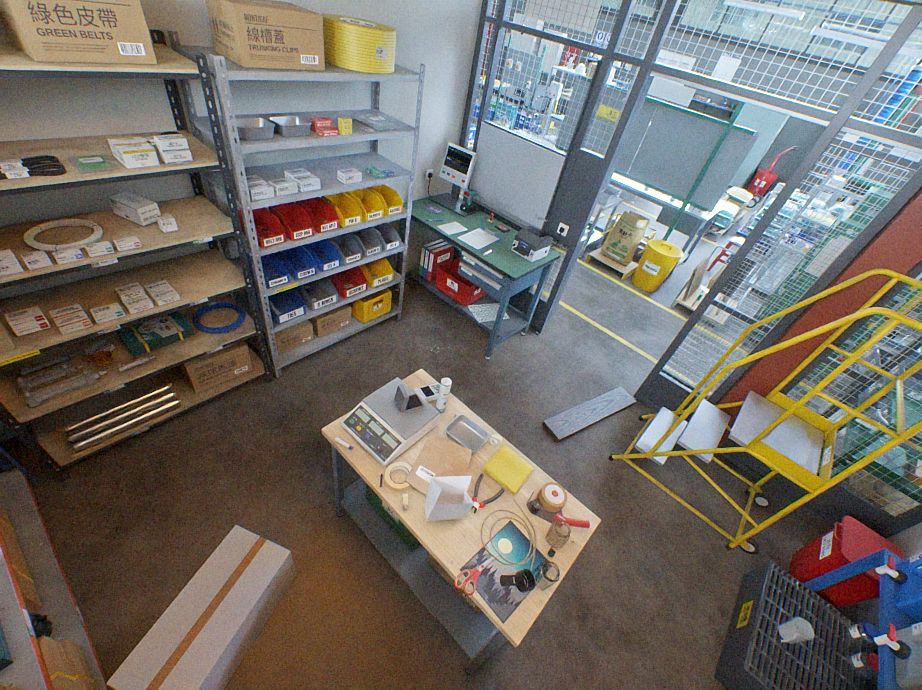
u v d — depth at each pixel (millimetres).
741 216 7293
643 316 4447
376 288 3168
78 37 1371
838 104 7832
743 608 2208
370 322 3373
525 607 1374
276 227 2370
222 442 2483
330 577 2053
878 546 2231
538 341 3785
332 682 1760
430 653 1897
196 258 2392
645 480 2842
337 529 2230
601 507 2623
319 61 1960
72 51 1378
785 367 2517
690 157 4495
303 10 1855
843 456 2690
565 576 2264
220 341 2424
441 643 1933
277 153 2473
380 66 2178
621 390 3433
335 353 3205
